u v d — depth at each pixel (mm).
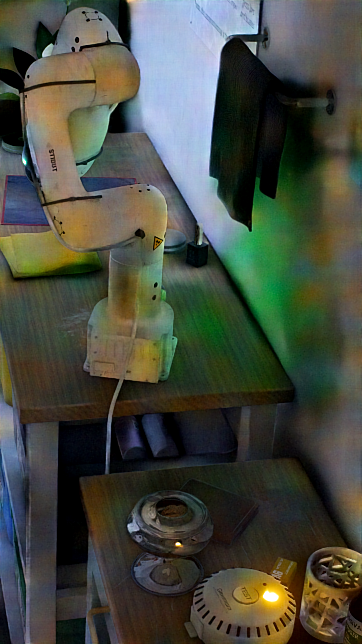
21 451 2172
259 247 1977
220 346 1930
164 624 1458
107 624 1617
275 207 1883
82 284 2086
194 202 2373
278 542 1606
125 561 1554
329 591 1411
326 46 1627
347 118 1570
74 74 1686
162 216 1756
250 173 1728
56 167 1677
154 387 1811
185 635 1444
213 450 2128
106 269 2142
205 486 1673
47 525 1871
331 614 1463
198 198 2341
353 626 1386
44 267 2109
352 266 1585
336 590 1407
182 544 1459
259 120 1665
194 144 2345
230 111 1786
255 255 2001
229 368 1872
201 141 2293
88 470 1933
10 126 3066
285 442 1907
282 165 1837
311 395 1773
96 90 1710
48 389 1788
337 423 1675
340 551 1473
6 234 2242
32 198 2390
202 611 1428
